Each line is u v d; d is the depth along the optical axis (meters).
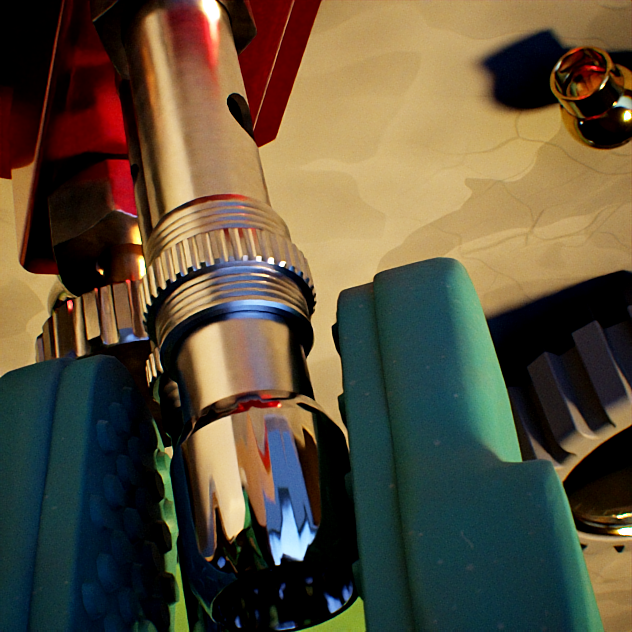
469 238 0.288
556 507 0.096
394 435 0.105
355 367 0.112
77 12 0.149
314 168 0.265
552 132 0.268
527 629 0.089
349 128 0.258
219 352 0.114
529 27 0.246
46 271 0.179
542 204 0.284
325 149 0.261
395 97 0.254
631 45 0.254
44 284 0.276
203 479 0.107
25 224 0.175
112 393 0.125
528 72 0.255
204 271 0.117
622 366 0.298
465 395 0.107
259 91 0.162
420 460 0.102
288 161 0.262
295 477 0.105
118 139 0.164
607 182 0.282
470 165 0.271
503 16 0.243
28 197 0.172
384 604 0.094
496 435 0.107
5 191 0.255
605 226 0.293
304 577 0.112
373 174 0.269
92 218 0.160
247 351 0.113
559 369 0.304
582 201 0.285
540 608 0.090
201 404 0.112
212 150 0.126
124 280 0.161
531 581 0.091
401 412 0.107
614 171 0.280
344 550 0.104
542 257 0.297
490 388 0.110
